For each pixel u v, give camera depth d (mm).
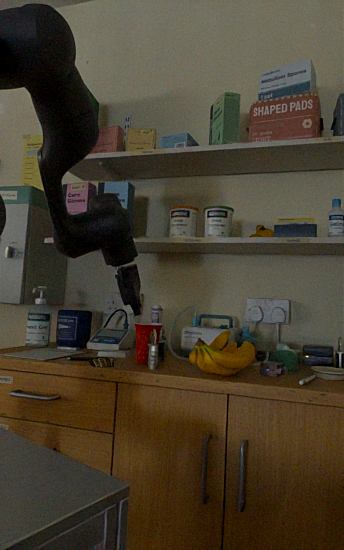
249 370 998
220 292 1370
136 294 930
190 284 1404
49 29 555
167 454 875
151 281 1449
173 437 875
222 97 1273
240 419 838
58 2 1687
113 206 867
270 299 1287
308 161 1241
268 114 1202
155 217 1473
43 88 665
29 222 1335
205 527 834
